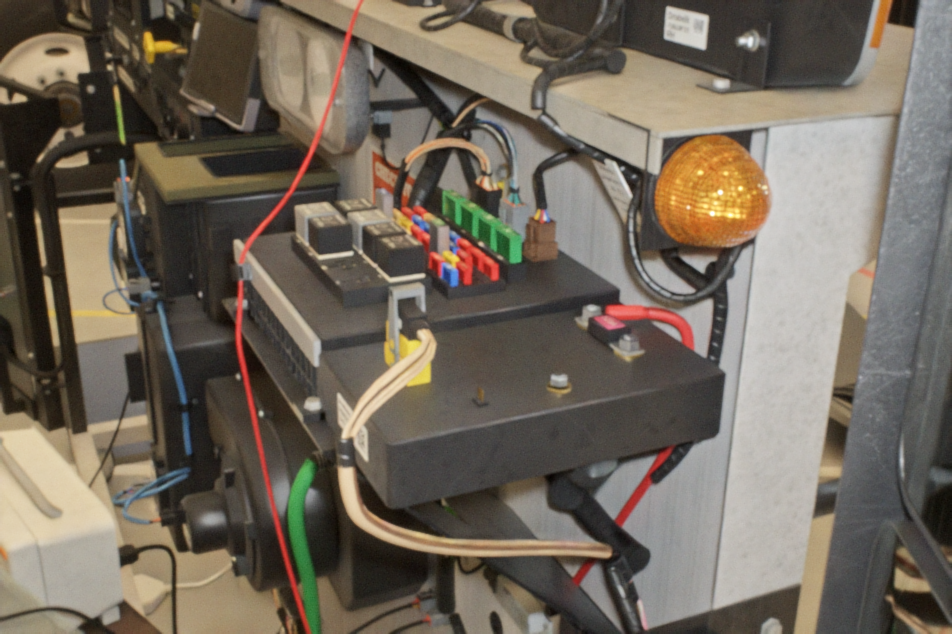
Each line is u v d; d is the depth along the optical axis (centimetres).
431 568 145.3
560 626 87.8
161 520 139.7
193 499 141.4
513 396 70.6
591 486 78.4
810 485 78.8
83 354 375.4
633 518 95.0
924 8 45.8
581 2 92.0
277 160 160.5
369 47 107.6
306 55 119.4
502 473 69.1
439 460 66.7
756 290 70.0
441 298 82.8
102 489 266.2
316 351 76.0
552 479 96.6
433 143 99.3
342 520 137.9
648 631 76.8
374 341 77.6
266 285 85.7
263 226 93.1
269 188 148.0
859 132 68.9
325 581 199.5
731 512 76.4
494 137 108.6
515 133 104.4
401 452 65.4
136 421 297.3
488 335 79.2
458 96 115.0
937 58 46.6
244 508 138.5
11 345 293.6
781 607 81.9
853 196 70.6
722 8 75.5
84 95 261.3
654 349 77.4
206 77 150.7
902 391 52.6
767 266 69.7
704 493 84.6
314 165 155.7
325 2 111.4
